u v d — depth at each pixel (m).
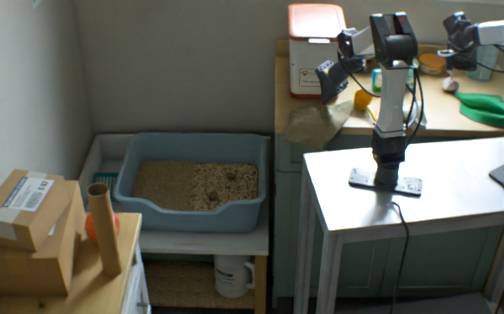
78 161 2.363
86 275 1.420
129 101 2.472
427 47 2.276
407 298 2.545
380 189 1.694
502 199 1.665
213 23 2.273
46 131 1.996
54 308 1.338
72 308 1.340
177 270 2.559
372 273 2.352
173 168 2.471
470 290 2.409
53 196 1.356
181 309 2.492
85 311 1.335
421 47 2.277
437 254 2.303
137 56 2.355
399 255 2.295
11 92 1.694
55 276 1.328
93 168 2.454
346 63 1.828
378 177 1.687
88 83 2.426
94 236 1.461
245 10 2.242
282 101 2.063
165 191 2.361
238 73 2.393
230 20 2.265
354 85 2.152
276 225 2.215
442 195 1.678
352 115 2.002
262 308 2.400
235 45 2.324
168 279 2.518
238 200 2.148
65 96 2.184
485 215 1.629
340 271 2.359
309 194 1.872
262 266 2.264
